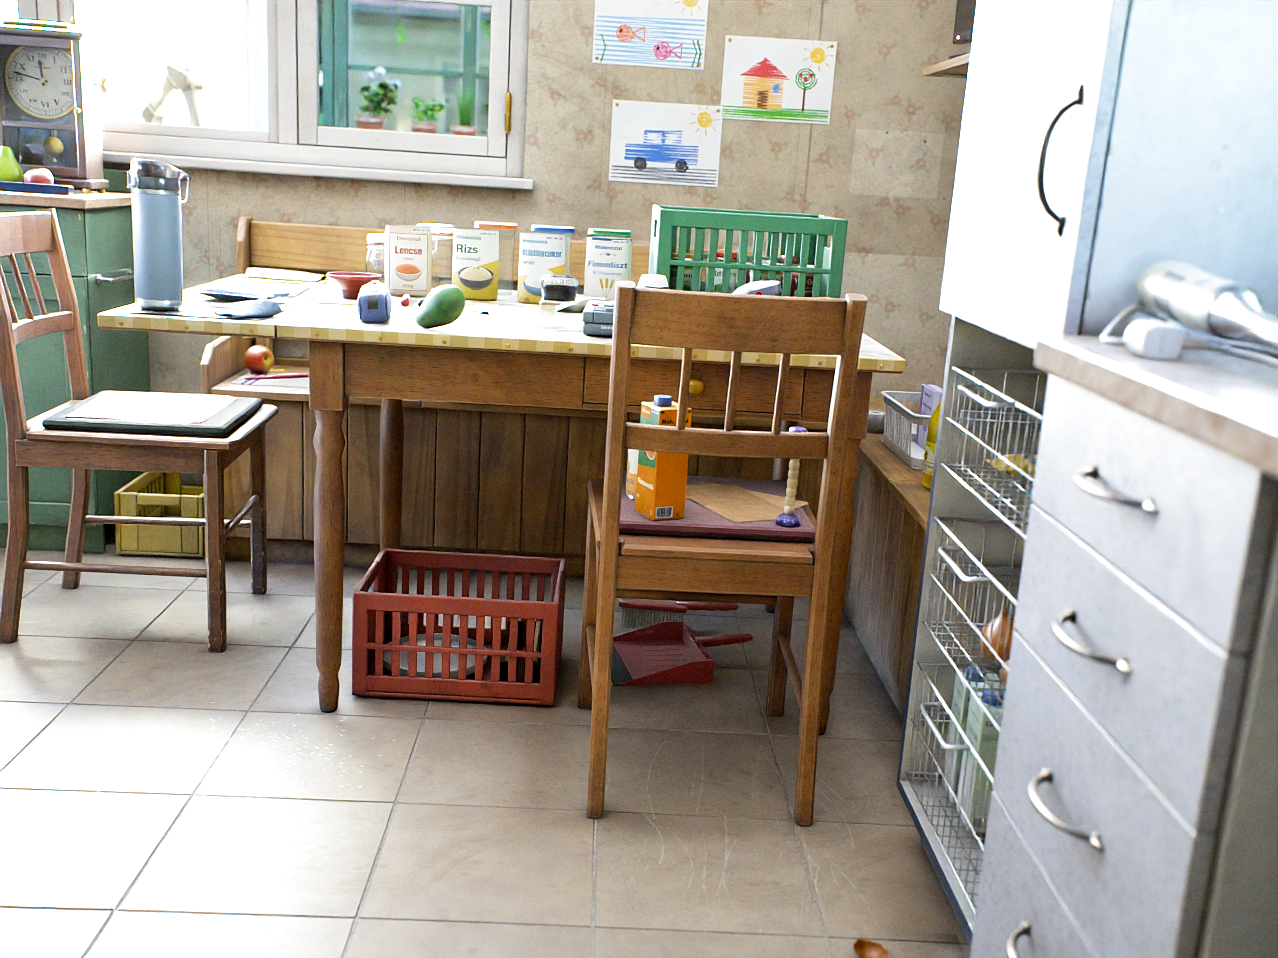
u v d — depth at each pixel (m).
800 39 3.388
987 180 1.681
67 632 2.766
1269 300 1.374
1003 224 1.603
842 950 1.790
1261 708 0.975
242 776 2.180
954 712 1.949
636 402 2.301
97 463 2.604
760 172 3.468
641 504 2.142
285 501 3.249
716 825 2.109
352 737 2.347
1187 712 1.032
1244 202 1.348
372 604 2.468
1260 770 0.987
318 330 2.205
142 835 1.979
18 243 2.707
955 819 1.933
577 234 3.499
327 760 2.253
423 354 2.277
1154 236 1.355
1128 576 1.166
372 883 1.883
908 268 3.539
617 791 2.203
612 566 2.046
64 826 1.993
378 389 2.291
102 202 3.139
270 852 1.951
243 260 3.396
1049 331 1.418
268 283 2.852
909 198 3.493
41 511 3.230
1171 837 1.050
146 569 2.663
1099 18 1.327
